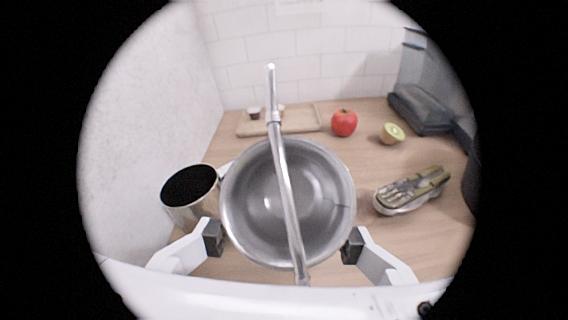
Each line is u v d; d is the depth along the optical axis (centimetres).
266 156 11.3
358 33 47.2
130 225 21.3
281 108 52.3
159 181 28.2
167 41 31.1
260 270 23.6
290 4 42.2
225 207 10.3
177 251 8.1
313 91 59.8
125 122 21.8
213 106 54.4
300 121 51.3
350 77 56.5
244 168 10.9
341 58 52.4
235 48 49.9
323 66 54.1
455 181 30.0
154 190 26.8
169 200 23.6
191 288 5.8
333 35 47.9
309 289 6.1
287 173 9.4
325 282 21.6
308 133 46.9
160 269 7.0
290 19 45.0
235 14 43.6
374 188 31.5
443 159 34.6
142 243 22.8
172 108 33.1
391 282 6.9
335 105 57.6
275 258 10.1
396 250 23.1
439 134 41.1
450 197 27.7
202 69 47.6
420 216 26.2
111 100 19.2
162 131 29.8
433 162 34.3
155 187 27.1
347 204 9.9
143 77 25.2
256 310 5.3
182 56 37.0
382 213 25.5
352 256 9.7
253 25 45.8
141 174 24.3
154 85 27.9
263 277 22.9
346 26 46.1
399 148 38.7
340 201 10.4
